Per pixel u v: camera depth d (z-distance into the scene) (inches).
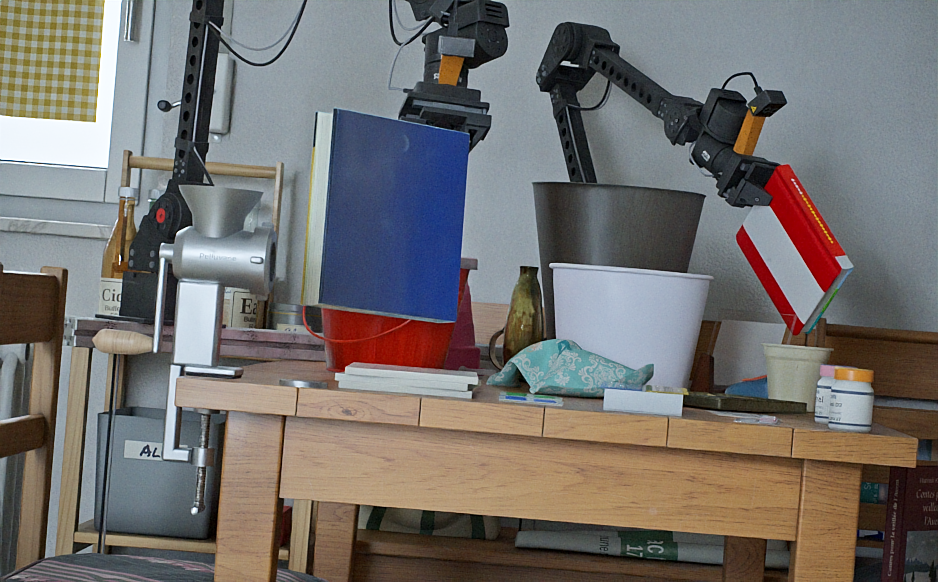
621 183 164.54
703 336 162.29
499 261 164.89
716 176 138.07
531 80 164.85
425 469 100.31
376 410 98.12
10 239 166.39
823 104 163.96
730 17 164.27
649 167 164.46
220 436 153.21
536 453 100.11
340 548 141.11
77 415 152.00
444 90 114.92
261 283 101.35
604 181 164.60
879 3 163.82
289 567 151.37
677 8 164.43
